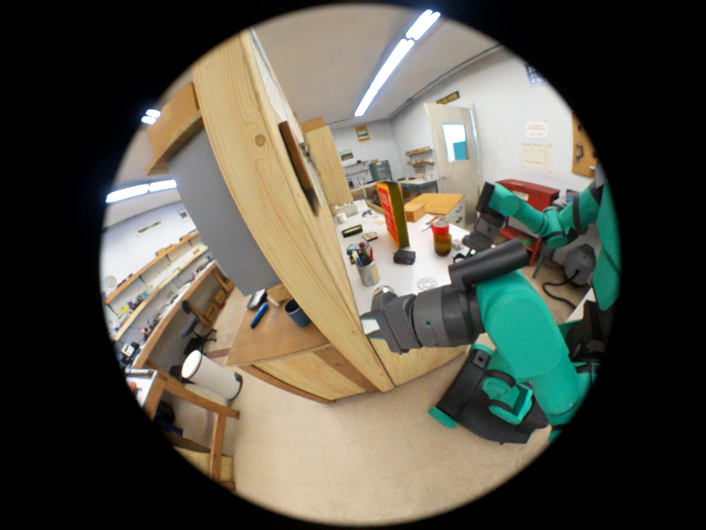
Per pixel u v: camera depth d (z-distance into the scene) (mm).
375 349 505
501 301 101
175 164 132
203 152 149
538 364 71
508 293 98
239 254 266
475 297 144
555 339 61
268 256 242
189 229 2433
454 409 536
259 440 629
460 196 1531
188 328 1366
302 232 237
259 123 136
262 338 487
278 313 587
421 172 3477
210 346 1666
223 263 264
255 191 185
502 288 113
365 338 432
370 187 3795
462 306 144
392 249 740
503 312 98
